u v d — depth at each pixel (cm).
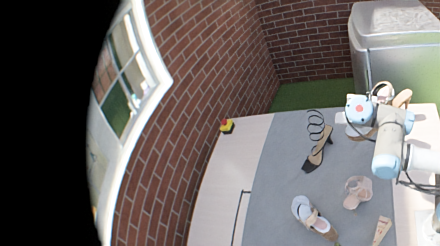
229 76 141.1
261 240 74.6
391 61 135.3
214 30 110.3
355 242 78.4
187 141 96.6
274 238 75.9
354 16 138.0
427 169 48.7
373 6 151.7
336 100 226.4
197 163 106.2
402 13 142.4
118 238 26.5
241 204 82.9
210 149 121.4
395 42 126.5
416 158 47.7
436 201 70.5
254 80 182.9
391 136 48.7
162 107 72.0
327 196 89.0
